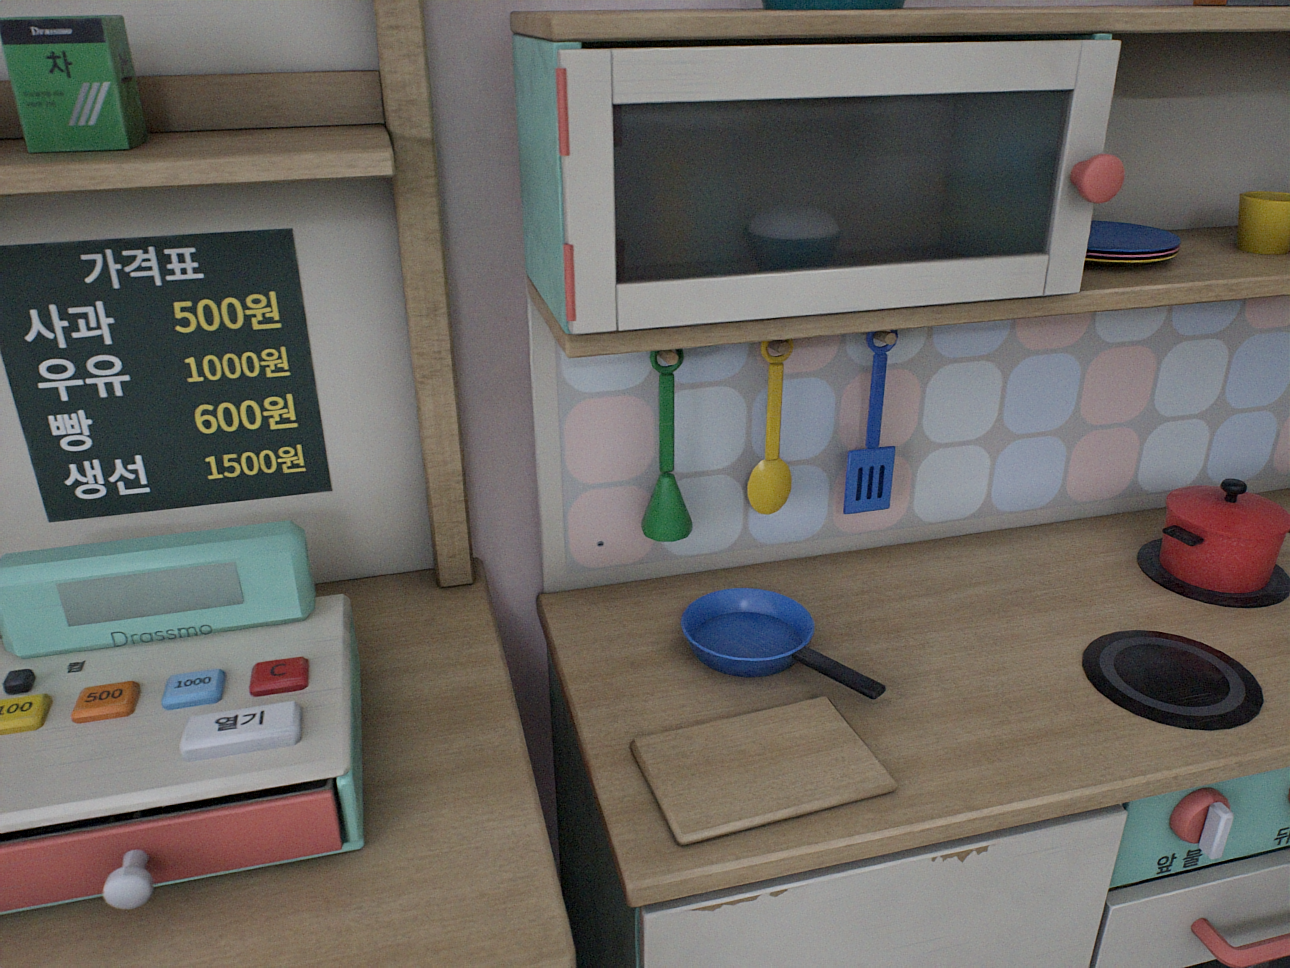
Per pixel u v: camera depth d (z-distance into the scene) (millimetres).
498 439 852
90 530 765
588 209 592
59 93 571
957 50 608
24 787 526
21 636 615
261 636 650
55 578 607
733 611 854
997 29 623
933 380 904
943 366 901
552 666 901
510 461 863
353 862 562
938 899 671
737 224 801
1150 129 857
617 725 730
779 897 632
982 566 927
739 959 646
